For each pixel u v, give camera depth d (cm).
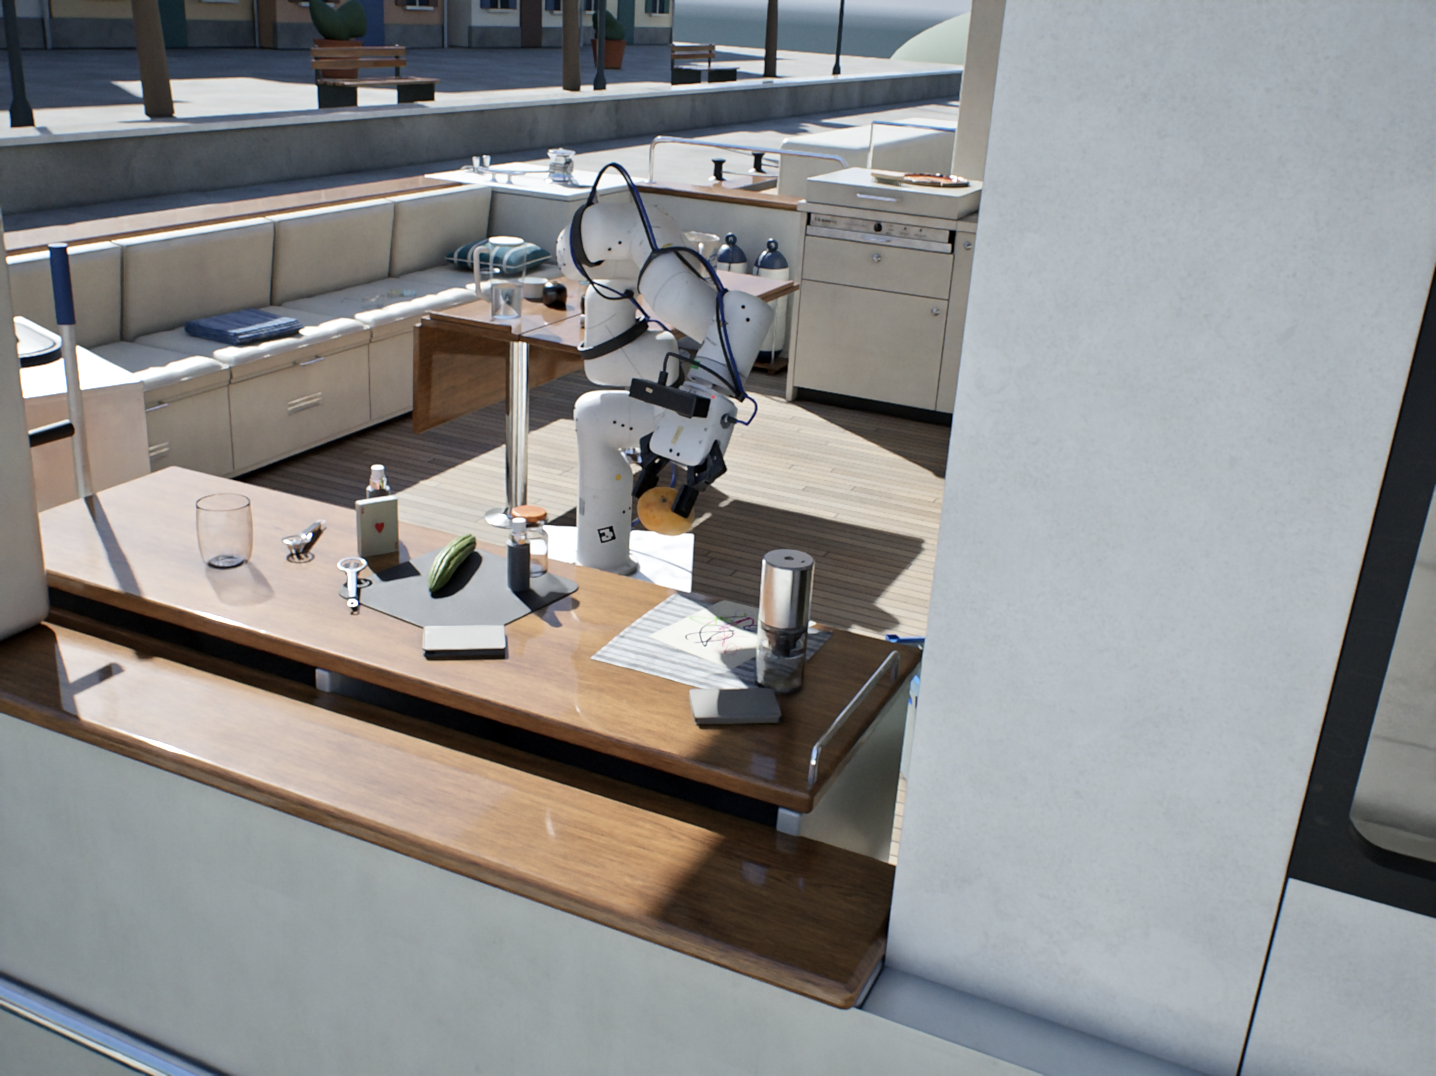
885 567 454.7
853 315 609.6
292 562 213.8
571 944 155.7
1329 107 106.0
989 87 627.4
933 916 143.6
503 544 453.4
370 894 167.5
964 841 139.3
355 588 202.1
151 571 207.5
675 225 205.9
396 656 186.4
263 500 237.9
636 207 207.6
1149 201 113.5
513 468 466.7
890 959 147.6
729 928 146.0
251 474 499.8
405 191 634.8
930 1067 139.8
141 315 488.7
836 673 189.6
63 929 197.2
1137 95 111.4
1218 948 131.1
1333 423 112.7
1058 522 125.0
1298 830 124.5
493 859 155.0
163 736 175.2
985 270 120.9
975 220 580.5
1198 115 110.0
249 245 526.0
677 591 212.3
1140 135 112.2
